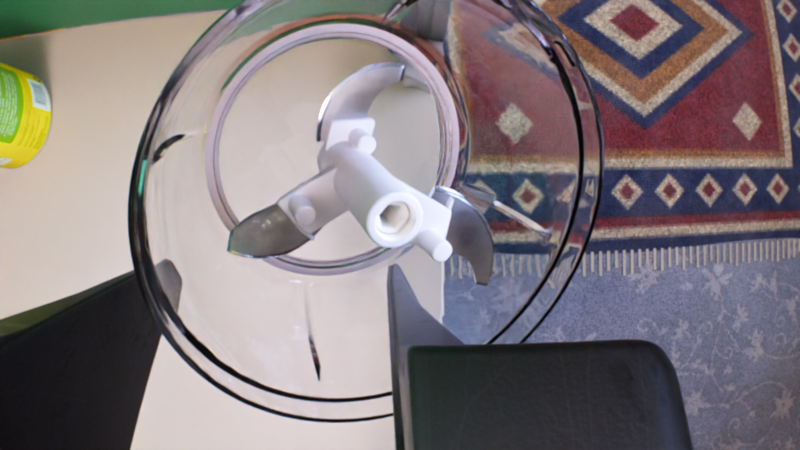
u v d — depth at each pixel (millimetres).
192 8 348
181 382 355
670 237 1078
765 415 1087
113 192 355
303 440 356
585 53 1075
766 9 1081
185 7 345
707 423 1084
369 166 155
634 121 1076
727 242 1084
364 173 152
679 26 1078
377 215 139
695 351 1083
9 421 78
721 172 1078
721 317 1084
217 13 356
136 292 131
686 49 1079
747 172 1080
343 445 357
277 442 356
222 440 356
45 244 354
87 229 354
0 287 353
